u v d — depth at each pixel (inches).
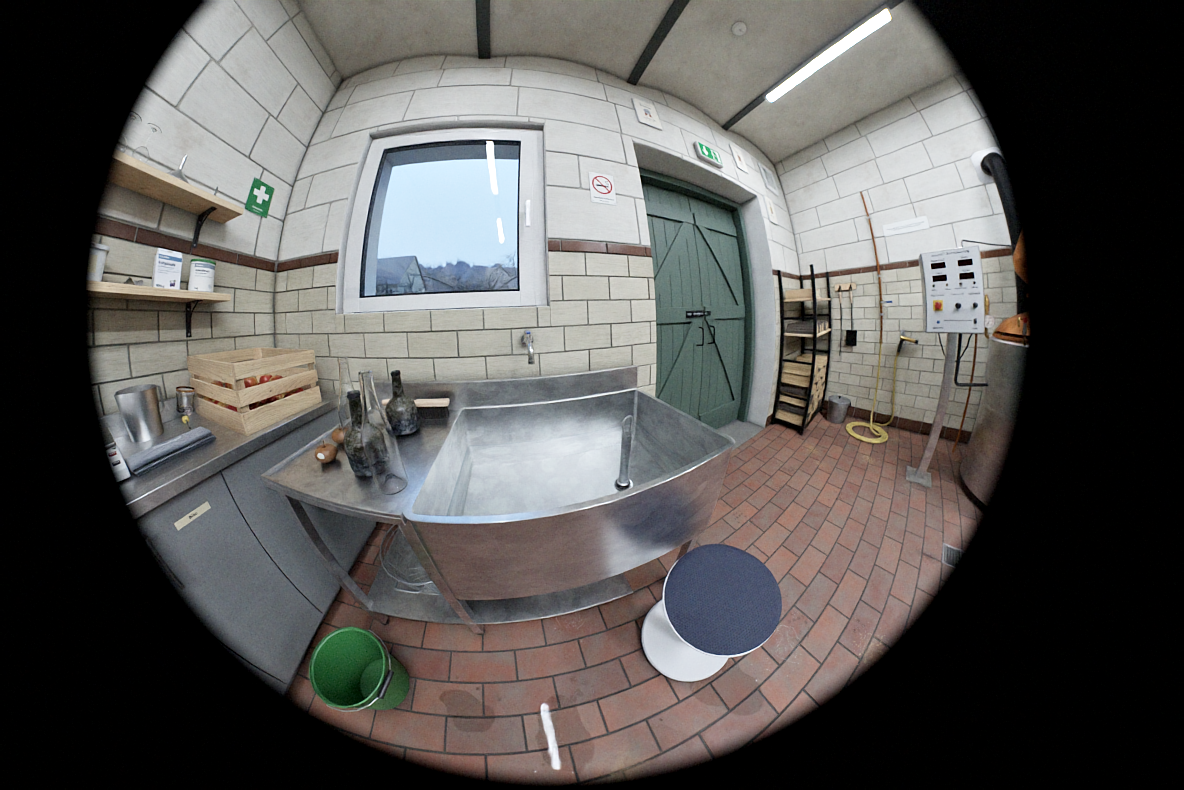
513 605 13.72
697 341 60.19
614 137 41.14
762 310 60.51
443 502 16.42
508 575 11.03
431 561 9.96
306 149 23.89
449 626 10.15
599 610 14.90
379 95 28.04
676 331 58.13
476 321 34.09
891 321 23.30
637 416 37.36
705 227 61.60
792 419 47.54
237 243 13.02
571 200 38.23
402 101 29.74
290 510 6.78
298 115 17.08
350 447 12.23
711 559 12.11
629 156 41.76
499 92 35.08
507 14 22.72
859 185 27.55
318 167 25.43
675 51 30.47
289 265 24.53
